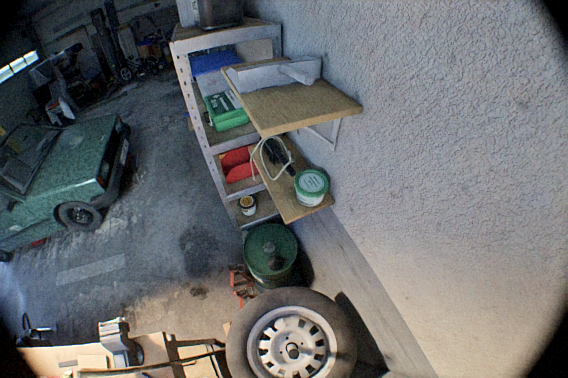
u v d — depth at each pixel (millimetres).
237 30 577
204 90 1287
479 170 228
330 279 1044
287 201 723
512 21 107
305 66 487
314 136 720
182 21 766
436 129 285
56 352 473
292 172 704
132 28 4948
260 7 733
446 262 322
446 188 297
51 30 3356
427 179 335
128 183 2468
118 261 1731
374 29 317
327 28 436
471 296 263
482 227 237
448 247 314
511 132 165
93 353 550
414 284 430
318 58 496
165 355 631
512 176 177
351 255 733
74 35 4035
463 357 269
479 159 224
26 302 1113
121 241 1891
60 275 1487
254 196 1657
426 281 386
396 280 501
